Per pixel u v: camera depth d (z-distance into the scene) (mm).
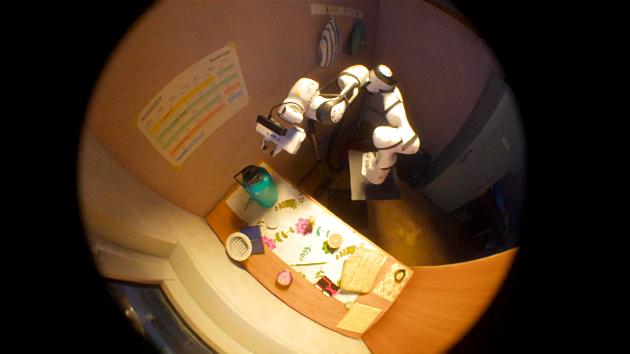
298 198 795
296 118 490
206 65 335
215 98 457
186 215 571
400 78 1251
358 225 1555
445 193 1288
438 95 1001
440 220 1457
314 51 672
